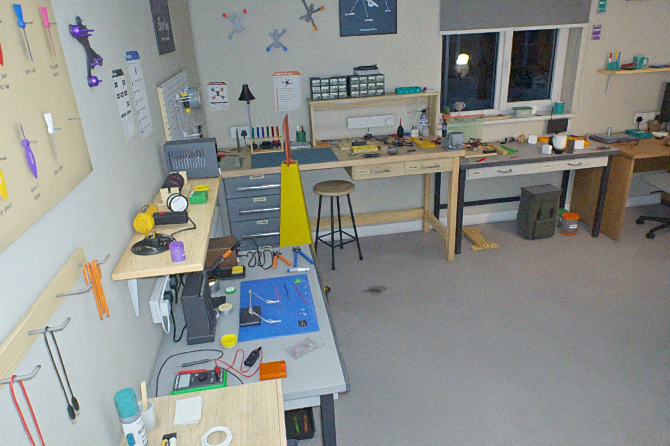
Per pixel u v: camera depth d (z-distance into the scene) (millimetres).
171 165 1917
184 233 1436
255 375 1457
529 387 2432
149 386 1434
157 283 1646
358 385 2505
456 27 3690
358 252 3959
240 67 3560
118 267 1247
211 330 1635
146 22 1956
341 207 4117
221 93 3606
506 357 2653
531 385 2444
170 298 1631
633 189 4541
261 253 2244
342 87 3576
